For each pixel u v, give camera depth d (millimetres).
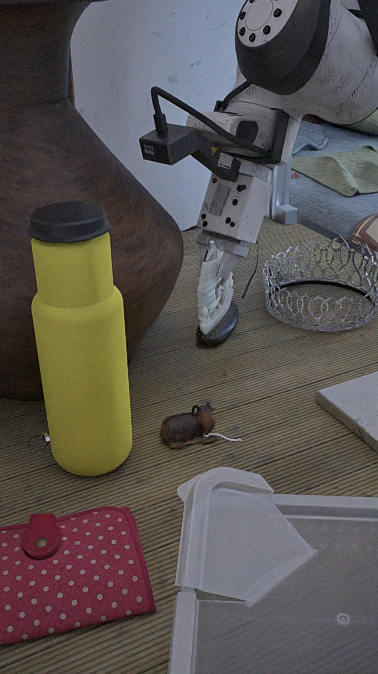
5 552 484
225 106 725
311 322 845
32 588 457
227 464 602
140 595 460
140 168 1082
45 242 488
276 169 1150
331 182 2184
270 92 701
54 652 437
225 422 659
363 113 671
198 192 1153
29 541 488
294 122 719
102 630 452
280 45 575
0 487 580
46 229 478
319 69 599
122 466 602
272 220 1195
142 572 470
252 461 606
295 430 646
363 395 671
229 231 735
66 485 581
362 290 910
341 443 627
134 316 635
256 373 739
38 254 493
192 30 1019
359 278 964
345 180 2121
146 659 432
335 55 597
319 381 722
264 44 581
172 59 1012
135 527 518
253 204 734
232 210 735
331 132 2902
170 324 845
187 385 719
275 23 573
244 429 648
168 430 617
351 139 2764
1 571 468
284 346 791
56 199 594
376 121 2686
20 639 439
